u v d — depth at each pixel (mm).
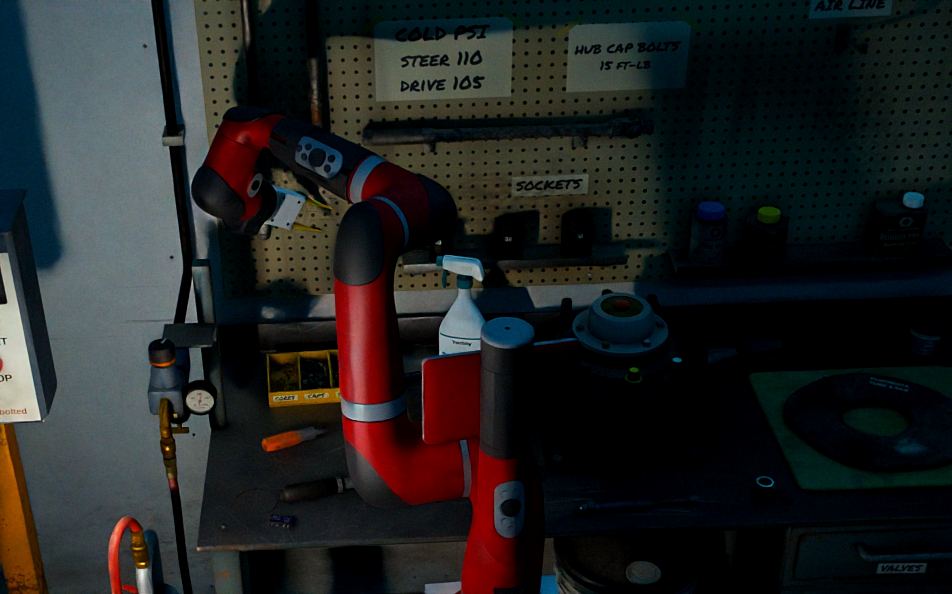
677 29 2633
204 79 2654
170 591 2437
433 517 2493
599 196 2820
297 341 2972
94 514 3255
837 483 2538
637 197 2824
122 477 3199
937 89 2720
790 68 2685
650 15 2617
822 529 2484
